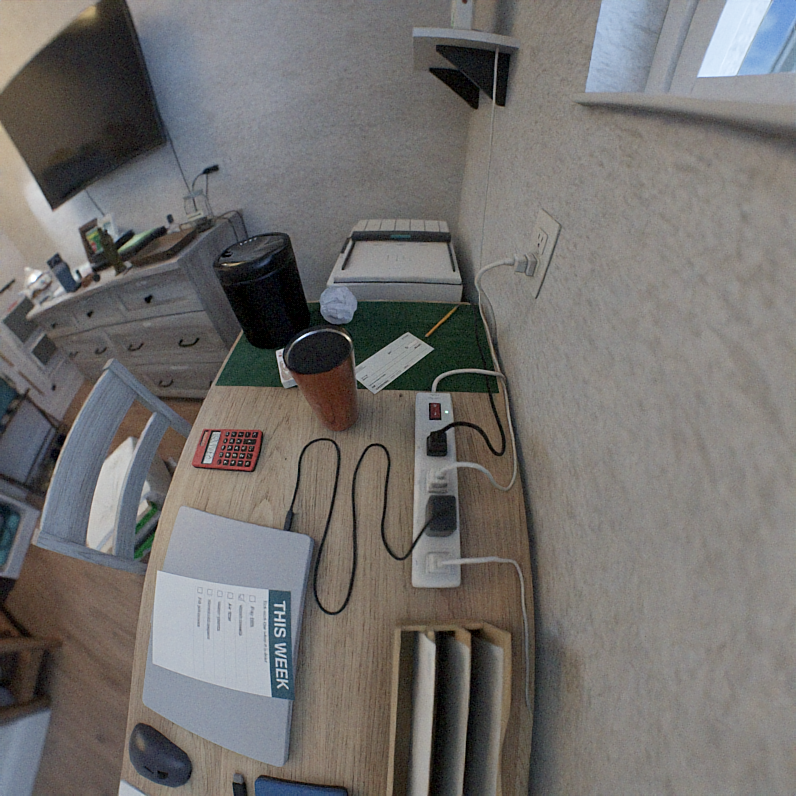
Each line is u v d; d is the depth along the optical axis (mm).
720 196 73
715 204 79
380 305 614
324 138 727
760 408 72
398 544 329
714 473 100
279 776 130
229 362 517
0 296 657
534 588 311
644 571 140
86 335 873
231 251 435
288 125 672
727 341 93
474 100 516
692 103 56
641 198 141
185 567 275
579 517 245
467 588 294
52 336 846
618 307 197
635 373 181
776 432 61
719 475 96
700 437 114
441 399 423
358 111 651
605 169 172
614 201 174
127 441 908
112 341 923
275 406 455
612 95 111
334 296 515
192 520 316
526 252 391
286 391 473
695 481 114
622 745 75
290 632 244
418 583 275
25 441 928
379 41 441
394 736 159
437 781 124
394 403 458
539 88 229
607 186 178
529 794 120
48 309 675
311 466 392
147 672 172
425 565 285
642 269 161
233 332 1017
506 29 238
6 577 525
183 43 320
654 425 158
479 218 666
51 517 227
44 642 389
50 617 518
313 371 395
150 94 387
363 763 154
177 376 1147
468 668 164
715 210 80
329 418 387
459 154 770
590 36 102
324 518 348
